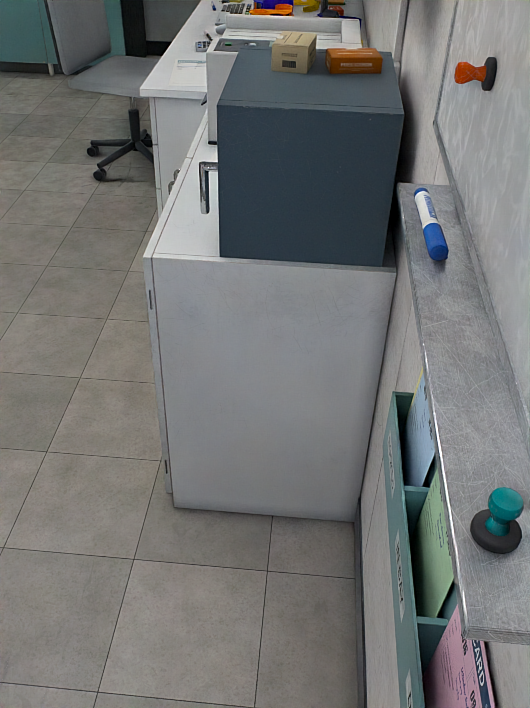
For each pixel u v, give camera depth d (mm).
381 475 1383
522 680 505
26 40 4556
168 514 1832
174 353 1524
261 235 1343
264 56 1428
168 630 1576
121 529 1791
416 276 657
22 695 1456
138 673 1497
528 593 394
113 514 1829
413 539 882
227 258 1380
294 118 1198
